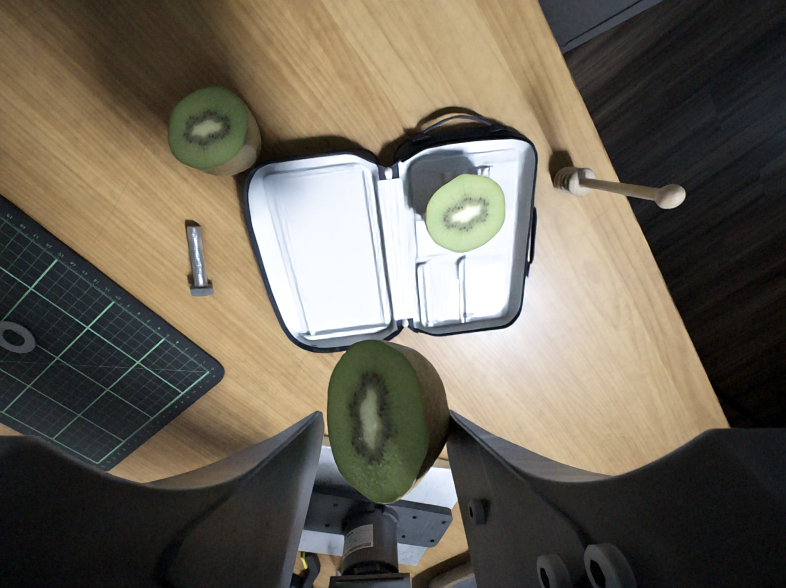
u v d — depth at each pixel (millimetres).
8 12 204
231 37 216
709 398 381
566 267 300
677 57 988
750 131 1089
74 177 245
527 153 247
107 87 223
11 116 227
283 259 272
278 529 85
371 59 226
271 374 330
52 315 286
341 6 213
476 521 89
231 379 330
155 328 297
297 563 470
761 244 1265
